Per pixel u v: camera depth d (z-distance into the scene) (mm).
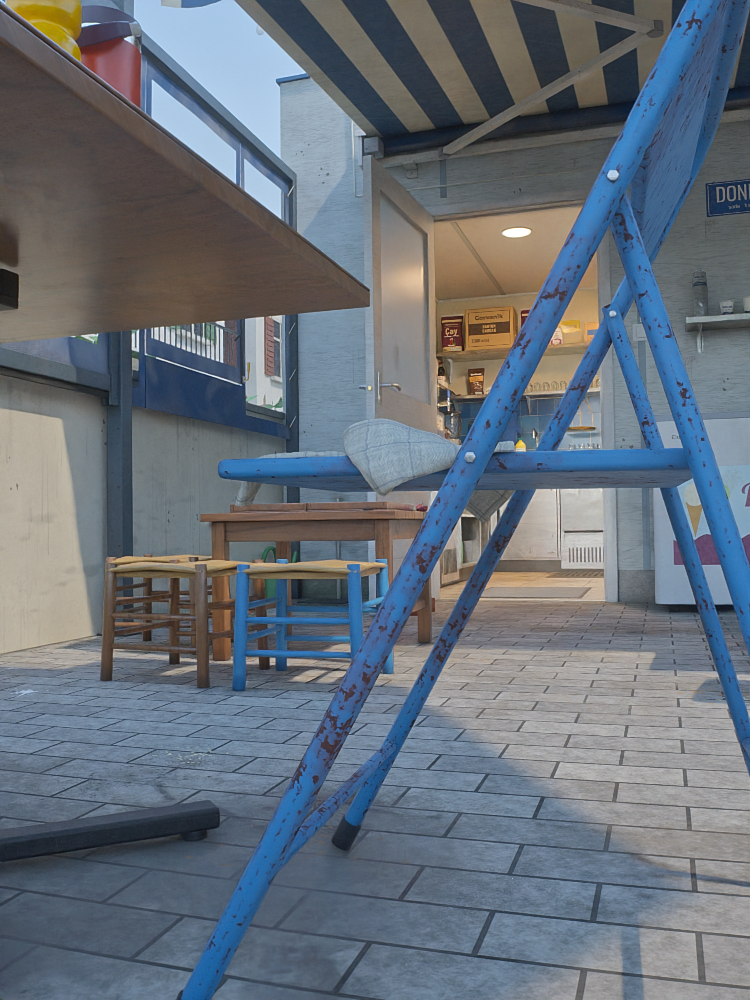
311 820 771
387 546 2516
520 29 3535
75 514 3216
